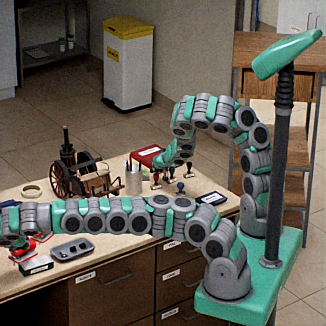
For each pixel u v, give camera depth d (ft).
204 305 9.672
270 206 9.868
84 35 24.654
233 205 12.030
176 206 9.457
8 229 9.430
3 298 10.119
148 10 21.735
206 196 12.130
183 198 9.610
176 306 12.108
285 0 24.093
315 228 17.024
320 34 9.012
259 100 22.752
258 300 9.535
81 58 25.030
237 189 16.431
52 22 24.522
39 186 12.236
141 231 9.488
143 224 9.454
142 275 11.499
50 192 12.231
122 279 11.301
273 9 27.059
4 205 11.303
